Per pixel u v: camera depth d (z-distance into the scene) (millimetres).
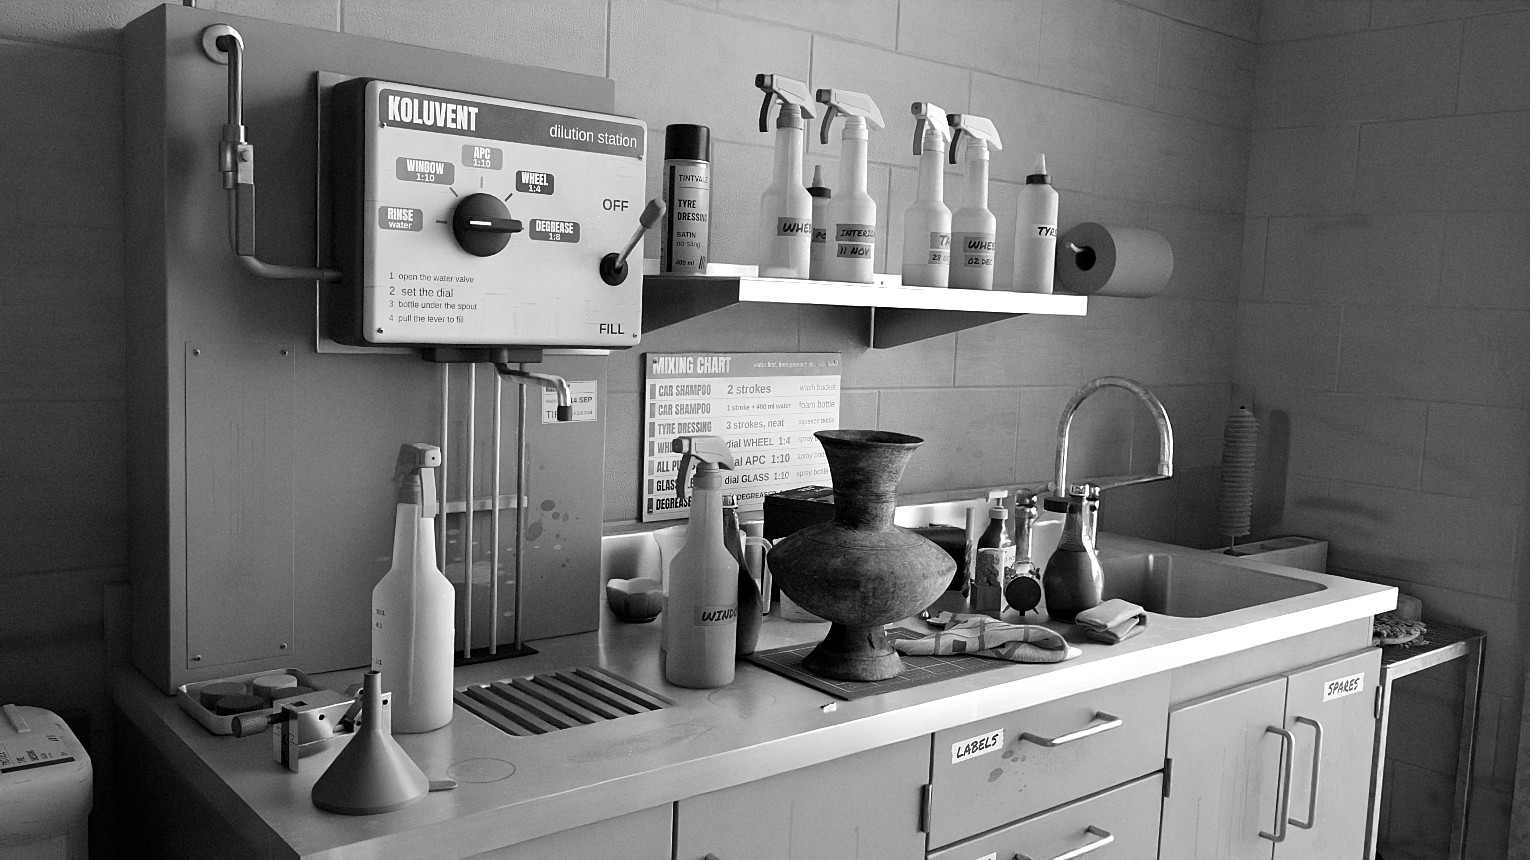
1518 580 2658
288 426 1485
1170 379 2964
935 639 1737
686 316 1772
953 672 1651
